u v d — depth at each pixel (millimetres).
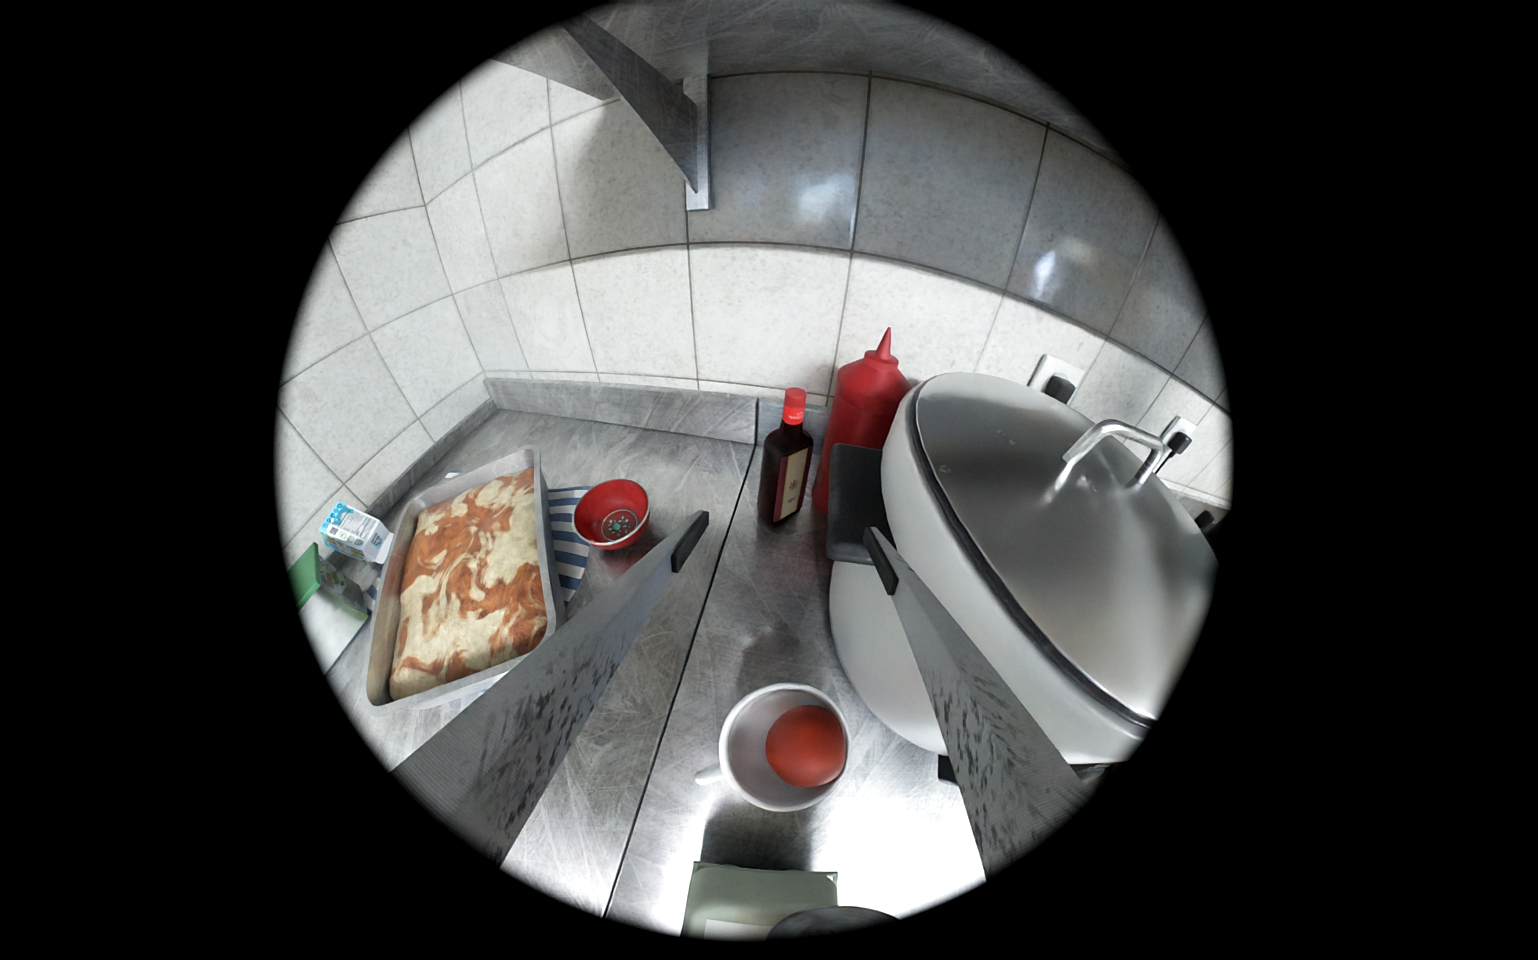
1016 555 84
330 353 180
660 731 185
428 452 397
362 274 192
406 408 344
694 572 310
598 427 507
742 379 418
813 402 418
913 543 121
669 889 83
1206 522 113
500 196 253
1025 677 62
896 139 173
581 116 184
